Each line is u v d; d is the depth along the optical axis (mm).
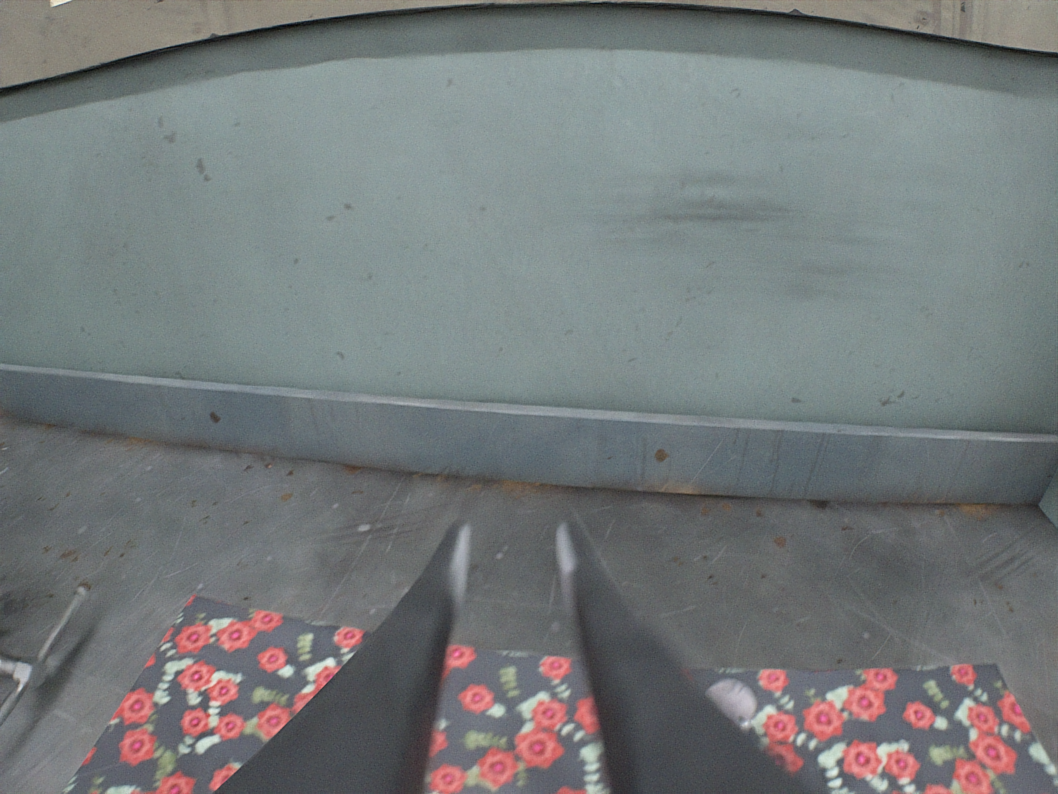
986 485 441
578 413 470
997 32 298
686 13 346
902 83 340
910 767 264
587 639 101
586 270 442
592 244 432
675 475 480
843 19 316
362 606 390
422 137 411
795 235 405
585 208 420
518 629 374
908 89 341
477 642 366
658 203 410
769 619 372
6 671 285
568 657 355
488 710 320
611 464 484
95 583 389
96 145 444
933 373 436
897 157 365
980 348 418
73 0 367
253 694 321
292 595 396
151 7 366
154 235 480
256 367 531
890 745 278
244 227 465
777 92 361
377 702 72
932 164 362
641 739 64
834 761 276
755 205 400
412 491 497
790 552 424
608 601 105
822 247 405
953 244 385
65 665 321
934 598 370
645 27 355
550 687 334
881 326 425
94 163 453
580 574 119
